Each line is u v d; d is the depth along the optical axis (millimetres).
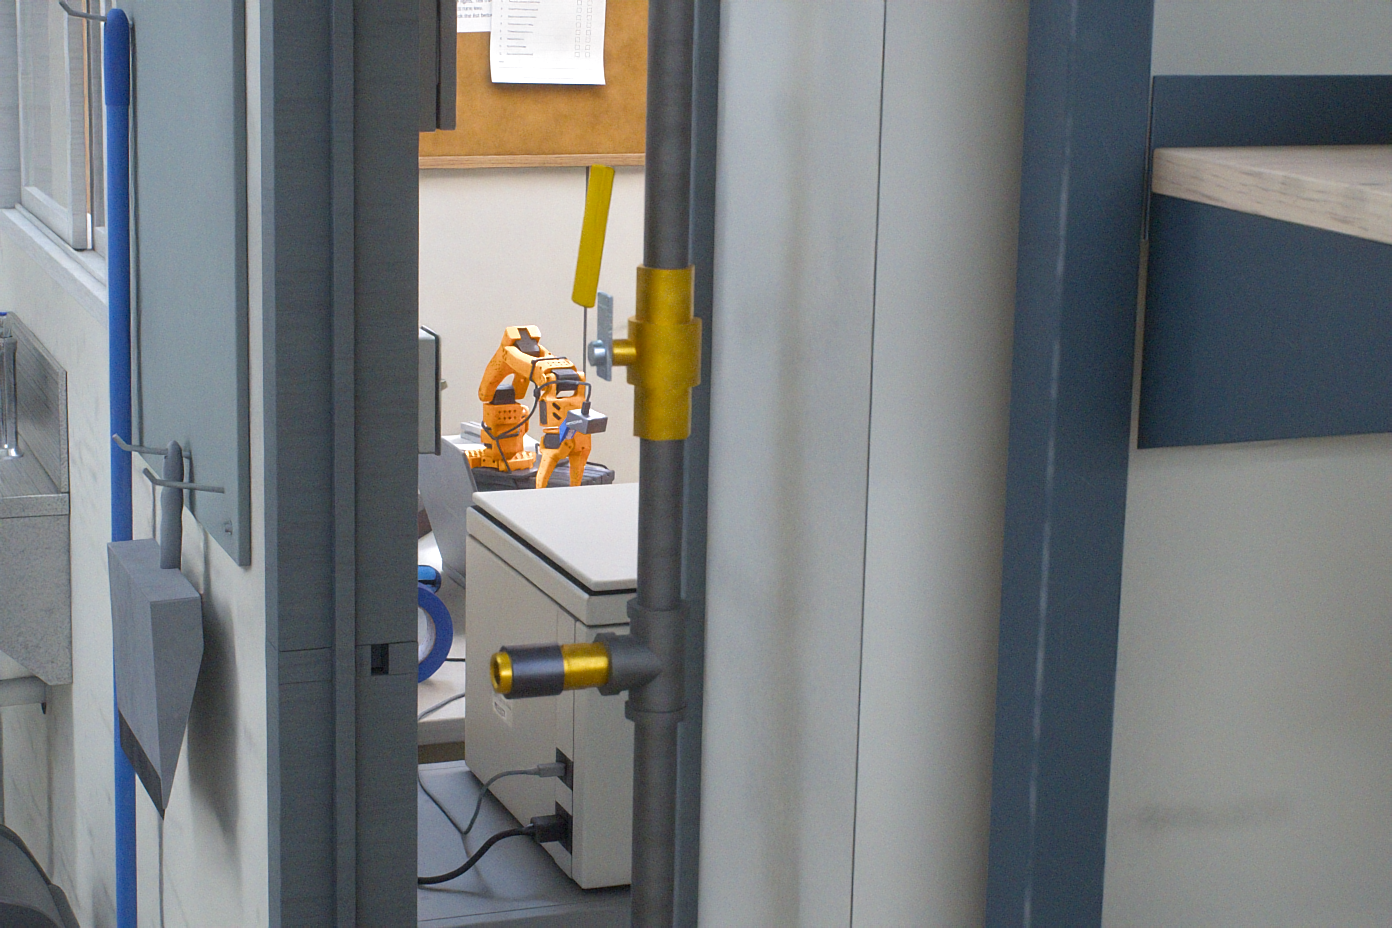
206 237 2528
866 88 1197
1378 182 1031
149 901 3108
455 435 4584
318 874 2390
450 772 2983
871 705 1244
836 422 1247
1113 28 1133
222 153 2440
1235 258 1097
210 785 2721
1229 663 1310
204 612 2701
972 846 1278
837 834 1271
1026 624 1192
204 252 2541
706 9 1348
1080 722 1197
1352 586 1327
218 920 2721
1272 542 1304
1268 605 1311
